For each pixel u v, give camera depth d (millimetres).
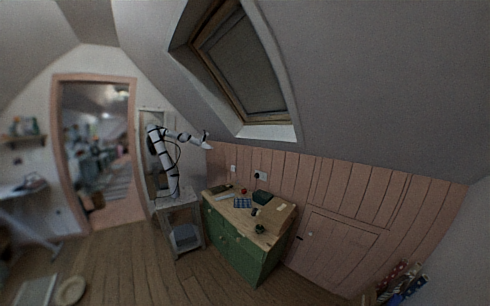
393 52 114
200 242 1044
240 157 1276
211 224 1042
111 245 732
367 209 446
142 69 934
